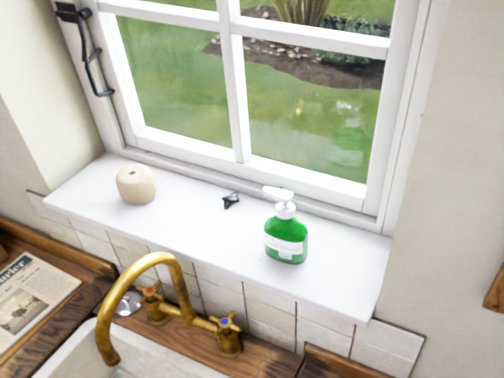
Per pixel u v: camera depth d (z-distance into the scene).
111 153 1.152
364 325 0.783
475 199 0.549
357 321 0.785
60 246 1.200
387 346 0.837
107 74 0.986
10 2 0.828
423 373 0.858
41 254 1.271
